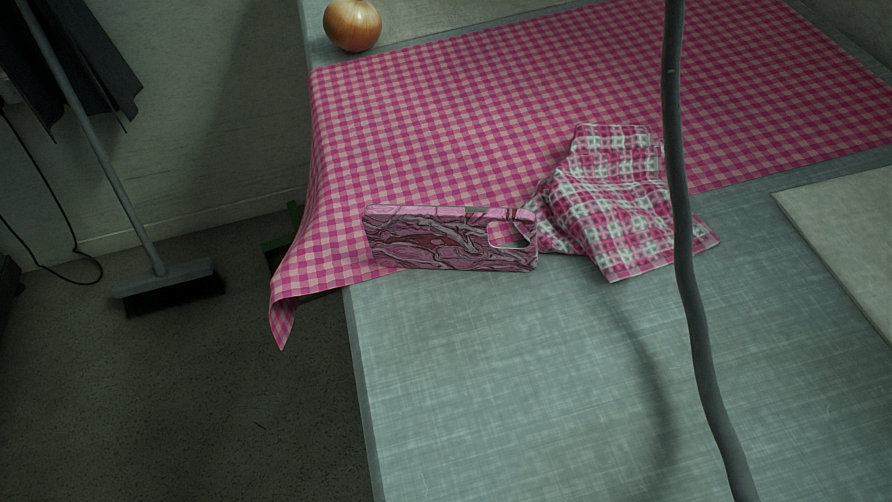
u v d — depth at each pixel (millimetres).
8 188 1863
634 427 539
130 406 1691
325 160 824
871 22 893
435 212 618
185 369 1749
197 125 1863
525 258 645
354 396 1632
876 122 748
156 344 1818
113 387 1738
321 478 1499
